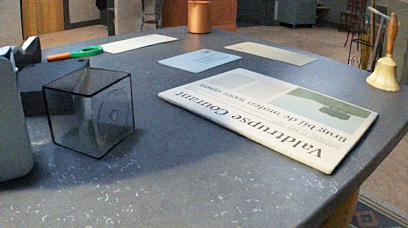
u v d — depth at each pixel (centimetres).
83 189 27.6
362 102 49.9
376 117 43.1
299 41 480.7
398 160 169.7
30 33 508.4
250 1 612.9
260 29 560.3
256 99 47.2
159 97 48.4
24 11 483.9
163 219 24.9
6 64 23.7
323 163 31.6
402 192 140.7
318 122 40.6
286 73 62.4
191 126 40.4
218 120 40.6
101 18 589.5
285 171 31.7
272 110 43.7
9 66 23.9
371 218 124.7
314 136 37.0
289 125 39.6
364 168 32.1
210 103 45.2
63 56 68.4
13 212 23.2
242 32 521.9
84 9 565.8
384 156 37.2
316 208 26.3
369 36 274.0
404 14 219.8
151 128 39.5
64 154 32.8
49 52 76.4
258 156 34.3
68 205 25.3
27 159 28.0
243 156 34.3
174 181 29.8
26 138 27.3
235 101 46.2
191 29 95.9
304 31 576.7
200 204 26.9
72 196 26.5
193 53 73.3
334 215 68.8
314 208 26.3
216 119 40.8
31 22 501.8
